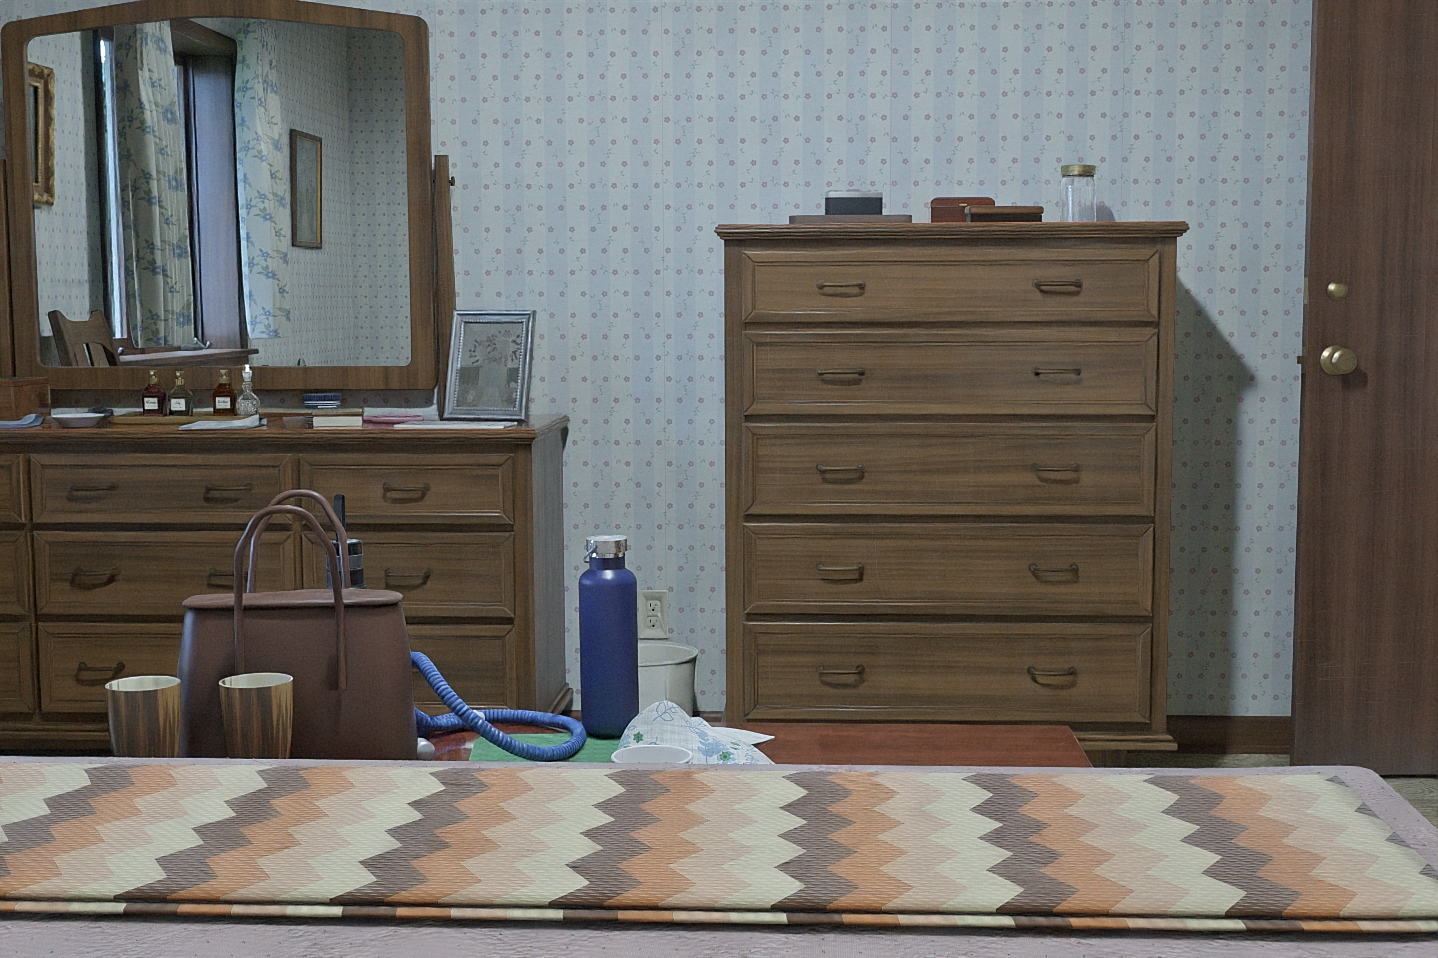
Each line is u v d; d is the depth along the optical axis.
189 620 2.009
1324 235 3.786
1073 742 2.190
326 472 3.724
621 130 4.091
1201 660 4.144
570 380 4.158
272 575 3.754
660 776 1.586
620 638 2.181
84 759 1.723
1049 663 3.680
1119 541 3.645
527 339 3.921
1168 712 4.161
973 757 2.121
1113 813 1.477
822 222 3.701
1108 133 4.030
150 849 1.390
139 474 3.747
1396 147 3.766
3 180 4.121
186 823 1.460
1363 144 3.766
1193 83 4.007
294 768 1.619
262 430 3.705
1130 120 4.024
